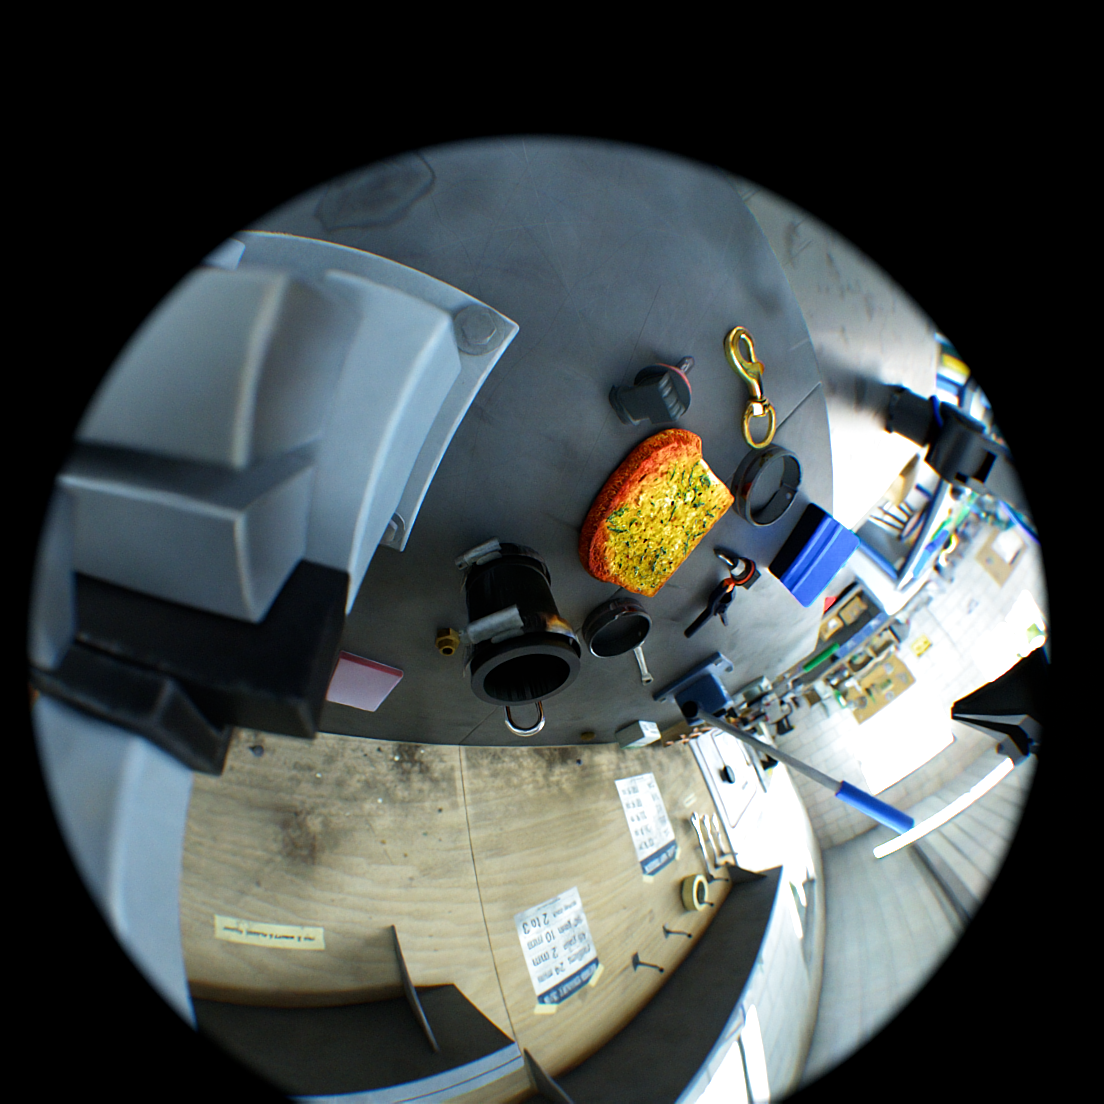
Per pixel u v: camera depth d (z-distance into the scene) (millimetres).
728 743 1403
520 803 455
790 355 67
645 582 213
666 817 657
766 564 243
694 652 380
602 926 349
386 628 204
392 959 177
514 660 176
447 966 202
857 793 173
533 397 101
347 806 284
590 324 71
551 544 179
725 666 444
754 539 208
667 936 378
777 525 196
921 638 1468
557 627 126
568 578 208
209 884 97
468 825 374
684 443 119
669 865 539
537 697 159
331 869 217
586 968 274
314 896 180
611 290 56
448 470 123
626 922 374
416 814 339
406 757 387
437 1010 126
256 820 189
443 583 184
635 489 142
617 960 303
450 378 63
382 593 176
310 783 268
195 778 153
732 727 364
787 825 1450
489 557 156
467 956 225
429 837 326
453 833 352
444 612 207
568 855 430
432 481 125
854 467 146
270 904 137
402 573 168
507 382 92
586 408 109
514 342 76
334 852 233
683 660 393
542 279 51
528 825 433
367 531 55
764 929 303
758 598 299
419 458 105
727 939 343
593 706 452
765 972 376
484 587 148
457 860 325
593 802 553
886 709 1848
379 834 287
